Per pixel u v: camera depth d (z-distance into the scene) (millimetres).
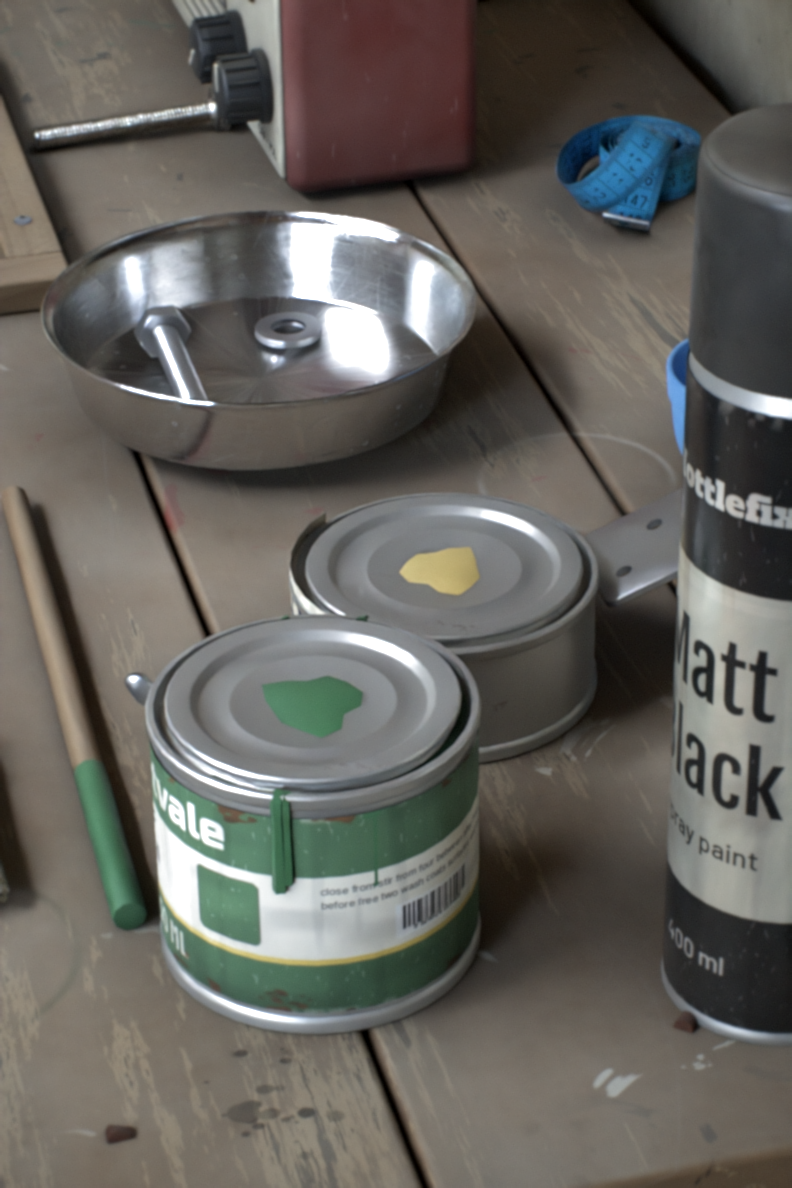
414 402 1027
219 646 803
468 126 1224
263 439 1005
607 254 1180
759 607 714
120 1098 767
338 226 1112
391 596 894
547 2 1410
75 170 1255
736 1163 746
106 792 865
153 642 947
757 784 740
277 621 813
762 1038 779
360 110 1207
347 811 752
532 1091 767
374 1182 739
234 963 781
